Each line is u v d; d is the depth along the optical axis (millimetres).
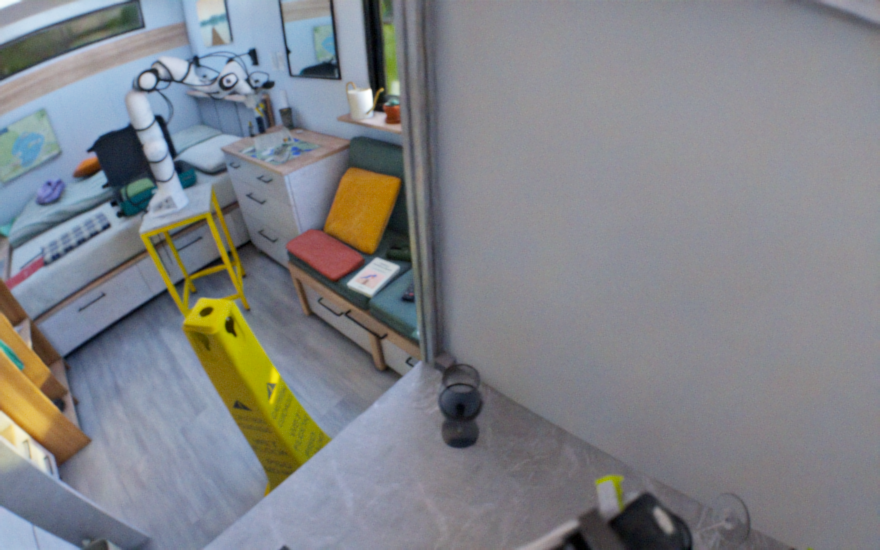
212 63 2537
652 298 493
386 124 1573
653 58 340
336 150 1867
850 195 264
